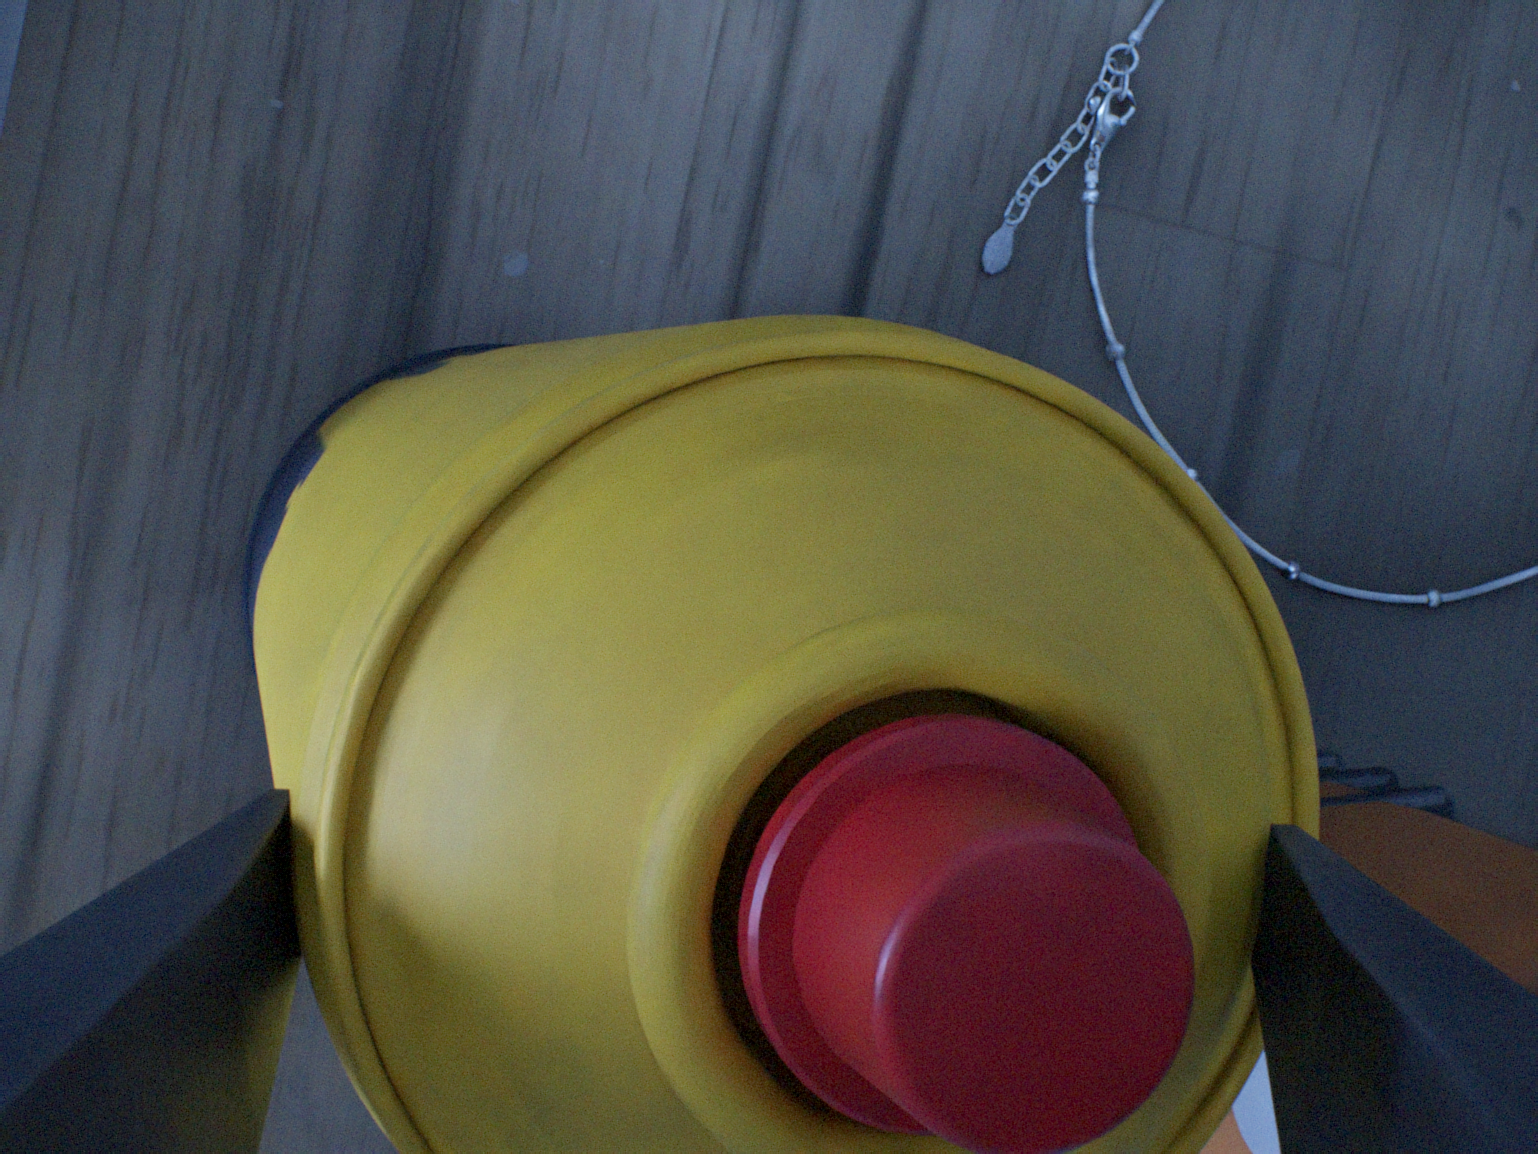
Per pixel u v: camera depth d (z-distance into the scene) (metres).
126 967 0.101
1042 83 0.284
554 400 0.121
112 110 0.253
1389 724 0.308
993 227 0.284
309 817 0.119
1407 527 0.305
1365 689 0.306
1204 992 0.120
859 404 0.117
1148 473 0.125
